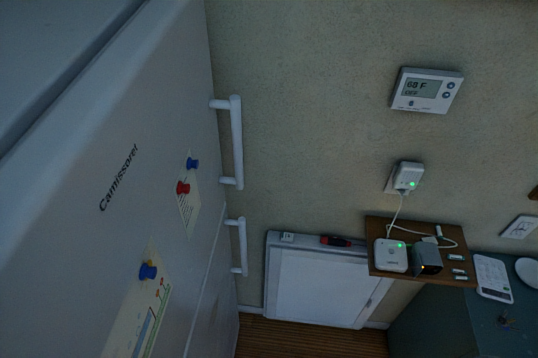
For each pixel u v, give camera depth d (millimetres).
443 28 645
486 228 1082
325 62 722
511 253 1170
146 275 430
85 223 301
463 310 1085
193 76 555
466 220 1063
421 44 672
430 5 618
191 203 623
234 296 1398
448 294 1192
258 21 673
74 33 391
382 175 956
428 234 1050
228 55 734
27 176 255
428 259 933
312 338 1758
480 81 717
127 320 408
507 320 1017
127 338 414
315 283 1367
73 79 361
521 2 599
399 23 647
